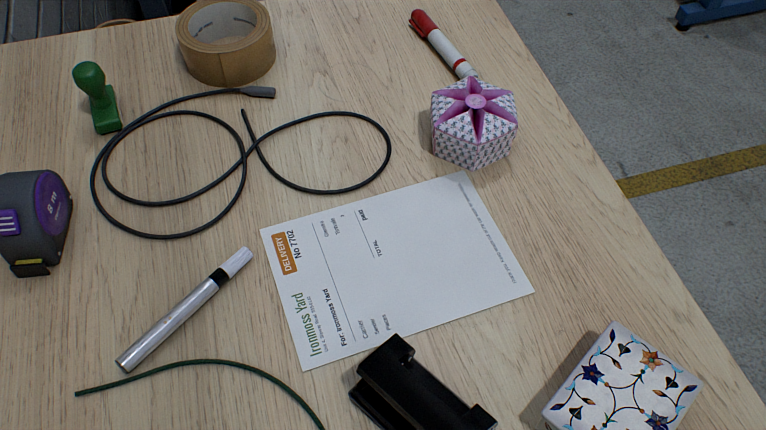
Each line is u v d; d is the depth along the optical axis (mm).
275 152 636
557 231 578
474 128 599
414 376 448
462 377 494
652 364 463
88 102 678
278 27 756
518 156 633
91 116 666
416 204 595
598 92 1963
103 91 633
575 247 567
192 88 692
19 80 699
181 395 485
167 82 698
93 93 625
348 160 629
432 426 418
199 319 524
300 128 656
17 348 508
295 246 566
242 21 726
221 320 523
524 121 662
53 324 521
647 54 2072
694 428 471
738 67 2033
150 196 602
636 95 1955
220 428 470
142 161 628
